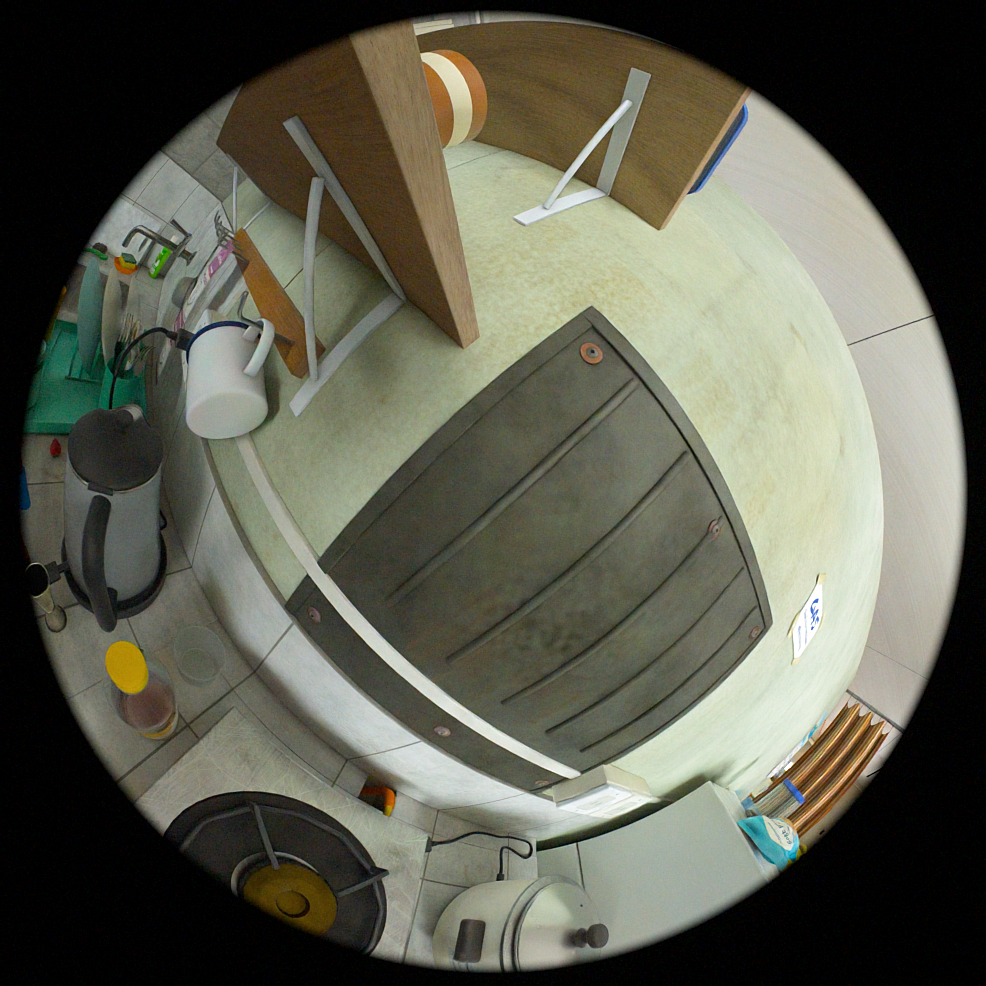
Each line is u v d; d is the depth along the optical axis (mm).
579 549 173
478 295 170
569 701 182
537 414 168
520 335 171
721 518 162
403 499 177
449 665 184
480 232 165
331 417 182
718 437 166
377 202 57
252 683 185
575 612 176
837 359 132
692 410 166
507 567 176
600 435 167
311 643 188
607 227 156
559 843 226
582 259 162
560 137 99
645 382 160
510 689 183
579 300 166
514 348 172
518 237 163
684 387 165
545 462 167
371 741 195
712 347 160
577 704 181
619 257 159
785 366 151
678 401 167
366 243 103
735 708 180
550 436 169
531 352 163
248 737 98
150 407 188
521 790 192
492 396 167
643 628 174
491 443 171
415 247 79
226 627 200
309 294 106
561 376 166
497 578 177
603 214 155
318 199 54
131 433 72
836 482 151
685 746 188
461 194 161
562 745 186
